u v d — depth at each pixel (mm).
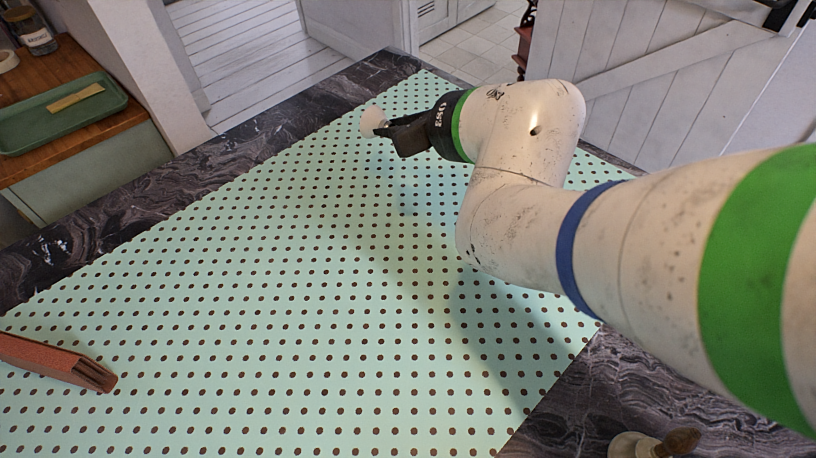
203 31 3204
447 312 738
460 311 738
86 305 778
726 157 207
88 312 769
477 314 733
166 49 1002
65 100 1126
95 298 787
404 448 607
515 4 3252
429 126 596
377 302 756
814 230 141
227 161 1013
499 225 399
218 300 773
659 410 626
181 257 837
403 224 865
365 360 691
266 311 754
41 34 1276
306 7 2934
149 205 933
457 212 878
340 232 859
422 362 684
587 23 1522
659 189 222
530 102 467
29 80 1227
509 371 669
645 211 219
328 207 903
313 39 3051
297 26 3185
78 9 993
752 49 1165
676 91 1386
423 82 1178
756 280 154
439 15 2890
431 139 601
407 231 853
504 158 469
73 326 752
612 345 691
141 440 629
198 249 848
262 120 1107
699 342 182
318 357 697
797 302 141
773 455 583
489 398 645
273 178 965
